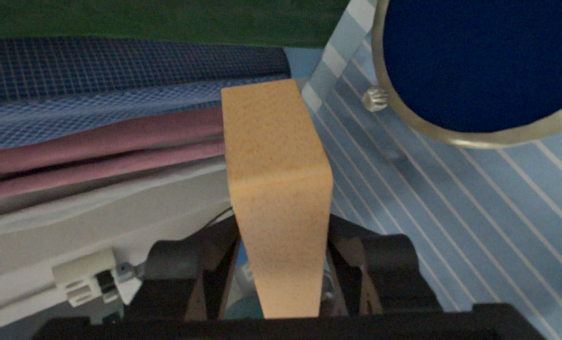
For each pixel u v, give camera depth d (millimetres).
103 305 5976
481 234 214
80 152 416
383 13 152
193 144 499
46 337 84
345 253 130
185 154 480
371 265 107
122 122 474
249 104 146
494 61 121
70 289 702
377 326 86
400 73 154
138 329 86
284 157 119
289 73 577
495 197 201
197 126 511
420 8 139
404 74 153
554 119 109
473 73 128
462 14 126
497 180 197
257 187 112
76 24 309
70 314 5711
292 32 466
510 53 116
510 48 116
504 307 92
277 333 84
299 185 114
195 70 473
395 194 264
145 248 852
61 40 405
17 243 625
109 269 725
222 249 135
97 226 699
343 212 324
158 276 105
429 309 91
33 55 373
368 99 154
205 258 113
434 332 85
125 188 506
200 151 494
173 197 808
